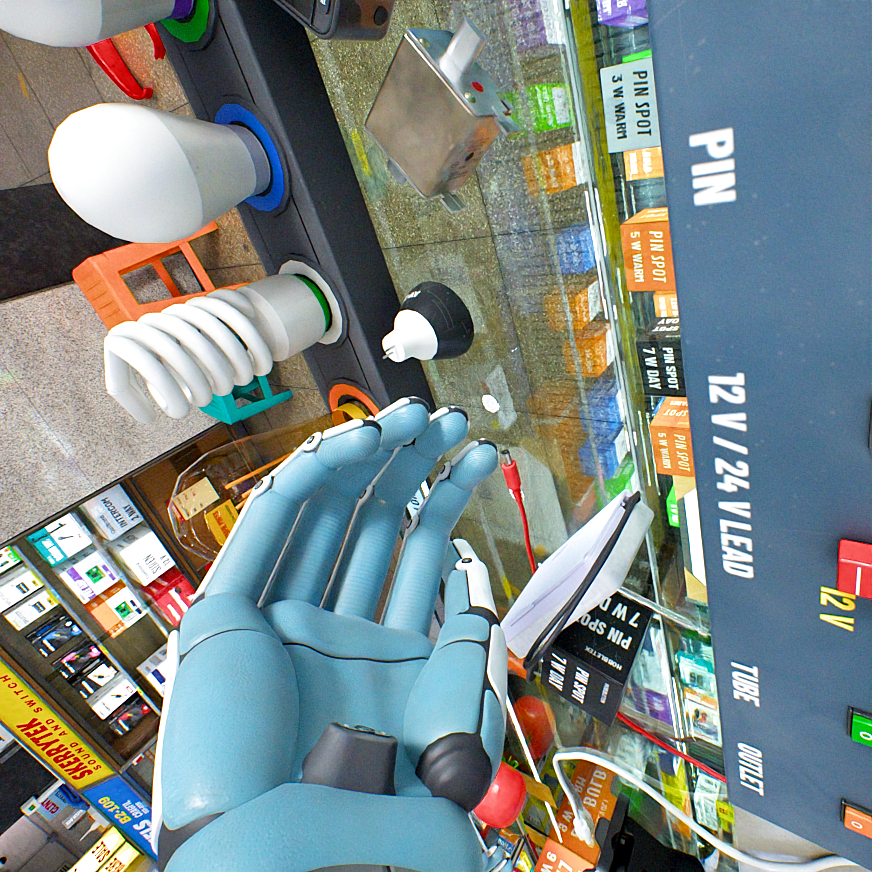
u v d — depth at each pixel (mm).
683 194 131
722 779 353
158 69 1795
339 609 159
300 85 252
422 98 206
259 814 81
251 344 248
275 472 156
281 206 270
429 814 99
